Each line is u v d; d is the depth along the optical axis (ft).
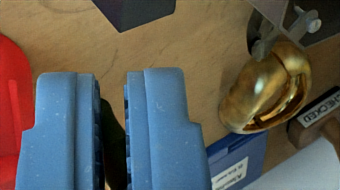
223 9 1.318
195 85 1.442
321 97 1.796
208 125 1.582
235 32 1.390
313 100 1.795
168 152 0.404
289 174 1.957
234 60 1.457
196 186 0.387
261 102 1.418
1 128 0.969
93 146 0.416
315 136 1.784
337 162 1.957
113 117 1.269
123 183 1.172
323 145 2.000
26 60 1.119
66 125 0.424
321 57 1.661
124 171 1.179
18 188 0.397
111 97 1.319
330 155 1.975
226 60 1.441
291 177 1.950
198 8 1.276
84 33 1.163
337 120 1.763
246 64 1.452
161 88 0.439
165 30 1.269
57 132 0.421
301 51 1.463
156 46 1.286
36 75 1.171
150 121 0.421
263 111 1.611
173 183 0.389
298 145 1.777
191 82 1.426
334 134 1.738
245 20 1.381
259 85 1.412
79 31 1.154
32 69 1.157
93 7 1.134
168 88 0.439
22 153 0.414
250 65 1.438
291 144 1.910
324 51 1.649
